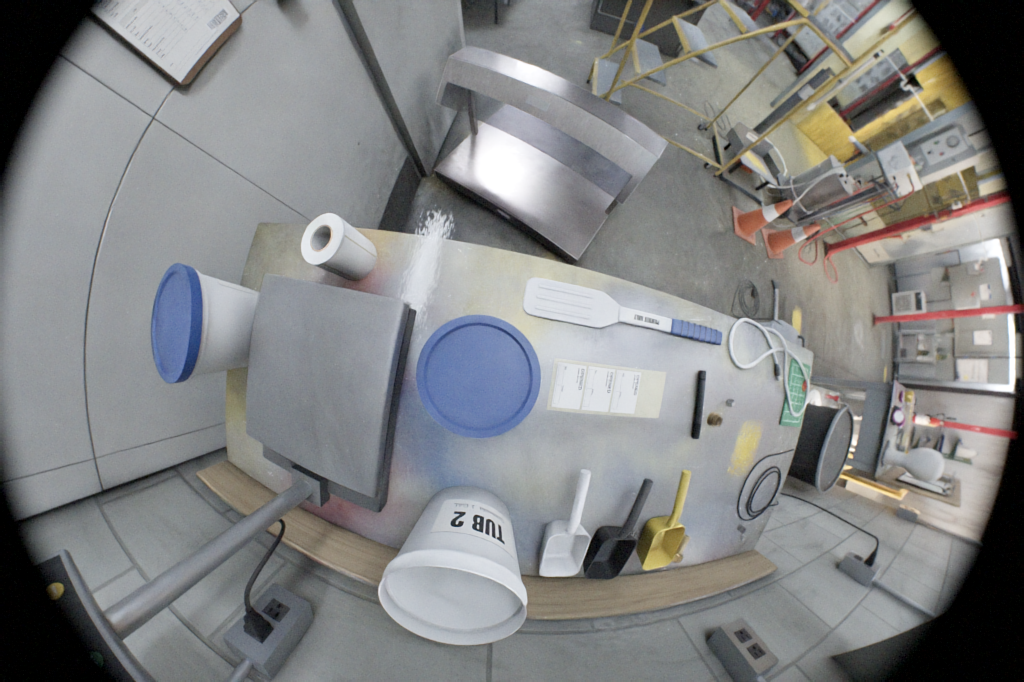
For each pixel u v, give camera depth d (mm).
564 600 303
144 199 149
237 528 156
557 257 1306
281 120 376
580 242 1207
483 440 380
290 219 550
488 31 1408
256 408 295
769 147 1088
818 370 1291
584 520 374
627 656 187
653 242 1316
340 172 685
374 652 162
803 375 383
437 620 210
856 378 1291
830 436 553
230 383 378
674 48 1305
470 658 190
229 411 375
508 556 239
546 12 1438
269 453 328
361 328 302
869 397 538
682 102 1385
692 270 1311
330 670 110
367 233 393
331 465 293
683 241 1319
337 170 667
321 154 567
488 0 1450
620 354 387
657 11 995
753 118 1405
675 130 1364
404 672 146
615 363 386
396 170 1035
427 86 882
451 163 1224
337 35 358
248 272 389
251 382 297
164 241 215
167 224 211
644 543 346
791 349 390
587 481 330
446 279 390
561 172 1225
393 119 834
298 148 473
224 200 326
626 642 216
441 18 664
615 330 388
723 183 1348
